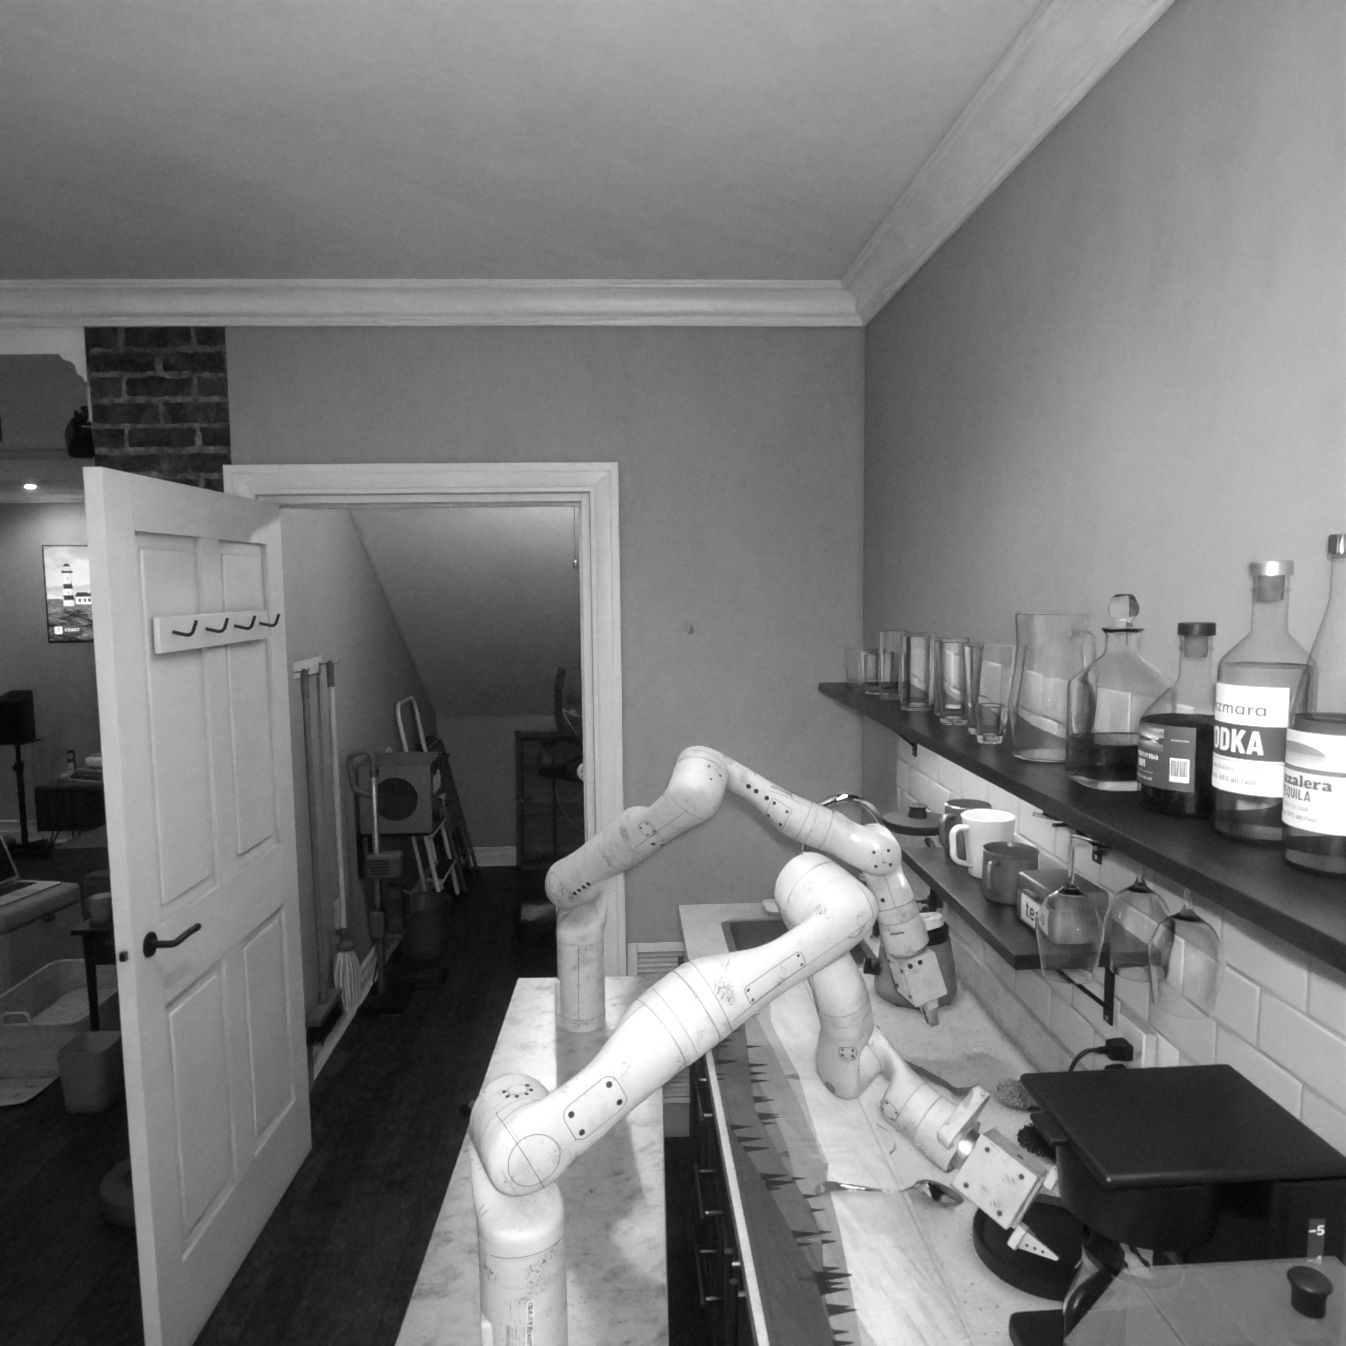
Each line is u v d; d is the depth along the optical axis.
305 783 3.515
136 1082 2.029
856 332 2.863
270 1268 2.489
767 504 2.898
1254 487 1.117
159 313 2.733
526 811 6.004
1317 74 1.001
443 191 2.100
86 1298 2.385
